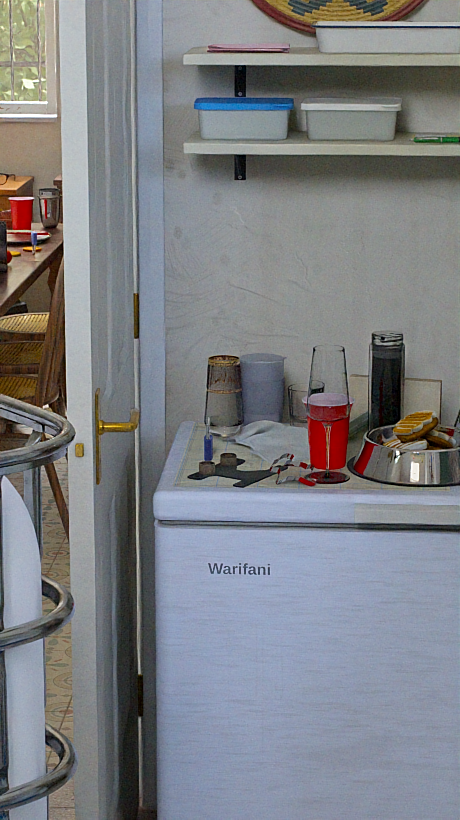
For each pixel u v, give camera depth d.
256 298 3.884
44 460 2.394
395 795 3.473
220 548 3.386
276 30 3.759
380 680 3.424
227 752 3.474
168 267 3.880
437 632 3.397
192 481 3.427
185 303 3.895
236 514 3.366
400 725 3.442
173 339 3.914
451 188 3.809
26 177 8.418
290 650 3.422
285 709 3.448
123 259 3.696
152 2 3.748
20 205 6.879
